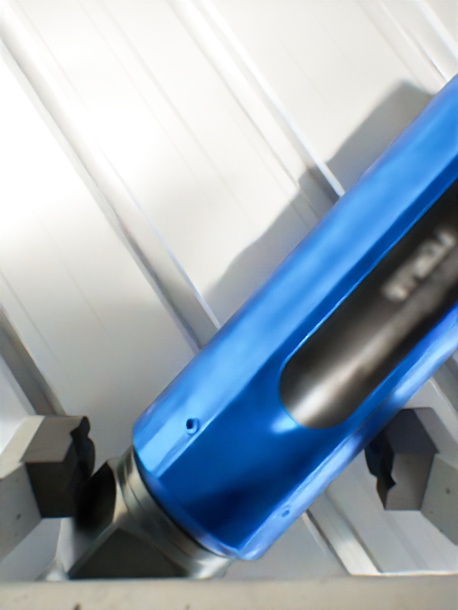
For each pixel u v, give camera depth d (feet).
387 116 0.411
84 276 0.421
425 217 0.260
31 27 0.437
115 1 0.433
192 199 0.419
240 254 0.413
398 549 0.391
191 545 0.279
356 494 0.396
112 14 0.433
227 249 0.414
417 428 0.316
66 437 0.317
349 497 0.396
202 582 0.193
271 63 0.420
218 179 0.418
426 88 0.410
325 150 0.413
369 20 0.416
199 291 0.414
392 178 0.286
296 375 0.261
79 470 0.331
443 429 0.314
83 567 0.281
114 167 0.427
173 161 0.422
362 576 0.195
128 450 0.326
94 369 0.416
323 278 0.277
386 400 0.272
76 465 0.332
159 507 0.282
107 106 0.428
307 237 0.317
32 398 0.433
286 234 0.411
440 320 0.261
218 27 0.434
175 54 0.427
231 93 0.423
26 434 0.320
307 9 0.421
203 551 0.281
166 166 0.422
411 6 0.426
